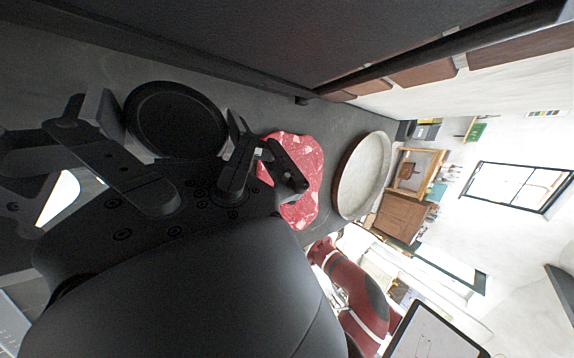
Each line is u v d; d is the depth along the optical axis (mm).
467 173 2542
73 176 138
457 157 2612
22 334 153
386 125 477
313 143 287
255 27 88
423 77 165
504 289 2398
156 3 76
